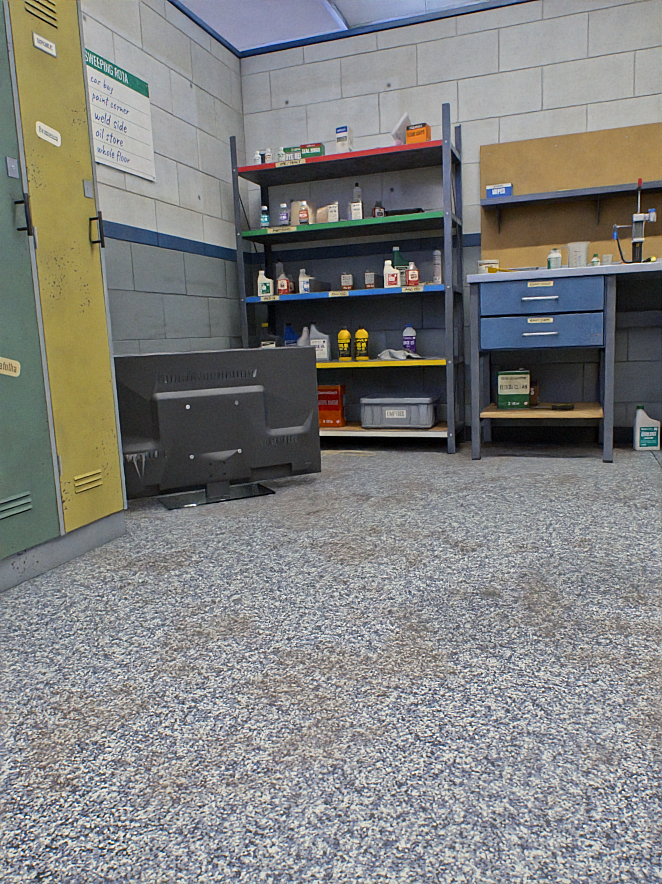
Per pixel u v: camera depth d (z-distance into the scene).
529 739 1.052
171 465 2.609
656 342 3.477
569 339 3.060
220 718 1.147
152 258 3.155
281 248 4.065
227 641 1.438
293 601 1.639
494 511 2.366
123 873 0.820
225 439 2.698
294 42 3.832
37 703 1.220
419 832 0.866
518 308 3.111
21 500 1.823
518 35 3.463
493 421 3.813
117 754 1.058
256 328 4.201
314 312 4.060
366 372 4.012
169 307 3.293
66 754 1.064
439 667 1.288
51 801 0.955
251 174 3.693
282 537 2.167
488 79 3.543
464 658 1.319
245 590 1.724
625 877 0.782
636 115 3.347
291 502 2.619
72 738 1.107
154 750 1.065
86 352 2.064
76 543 2.051
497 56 3.511
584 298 3.012
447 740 1.058
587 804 0.904
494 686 1.211
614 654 1.309
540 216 3.536
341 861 0.824
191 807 0.931
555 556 1.879
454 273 3.755
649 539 1.991
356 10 6.350
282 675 1.283
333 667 1.306
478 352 3.222
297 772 0.996
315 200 3.949
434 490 2.715
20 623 1.578
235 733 1.101
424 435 3.539
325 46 3.791
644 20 3.273
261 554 2.006
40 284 1.882
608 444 3.095
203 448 2.660
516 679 1.232
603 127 3.403
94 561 2.007
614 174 3.393
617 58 3.336
